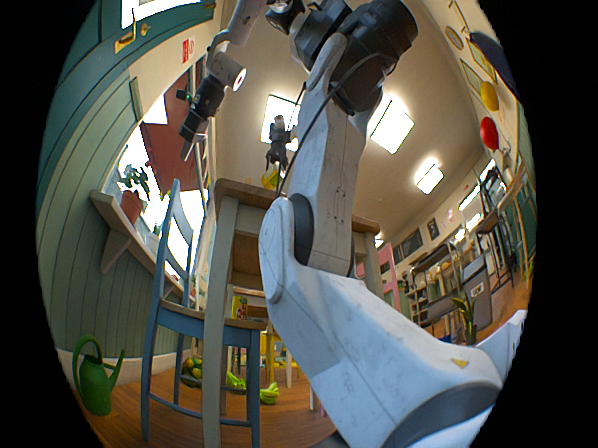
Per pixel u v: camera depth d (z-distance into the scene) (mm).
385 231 4523
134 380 407
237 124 2272
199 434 337
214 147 2180
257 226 490
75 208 173
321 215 260
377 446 65
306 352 176
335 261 267
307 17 402
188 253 794
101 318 281
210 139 1975
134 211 485
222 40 300
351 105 323
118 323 403
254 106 2083
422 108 1756
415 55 1229
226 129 2317
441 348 89
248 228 477
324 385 148
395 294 815
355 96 301
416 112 1842
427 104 1674
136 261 628
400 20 161
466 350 62
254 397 356
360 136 326
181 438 260
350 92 296
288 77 1799
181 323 388
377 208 3708
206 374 269
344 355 141
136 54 315
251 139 2479
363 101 307
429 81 1398
